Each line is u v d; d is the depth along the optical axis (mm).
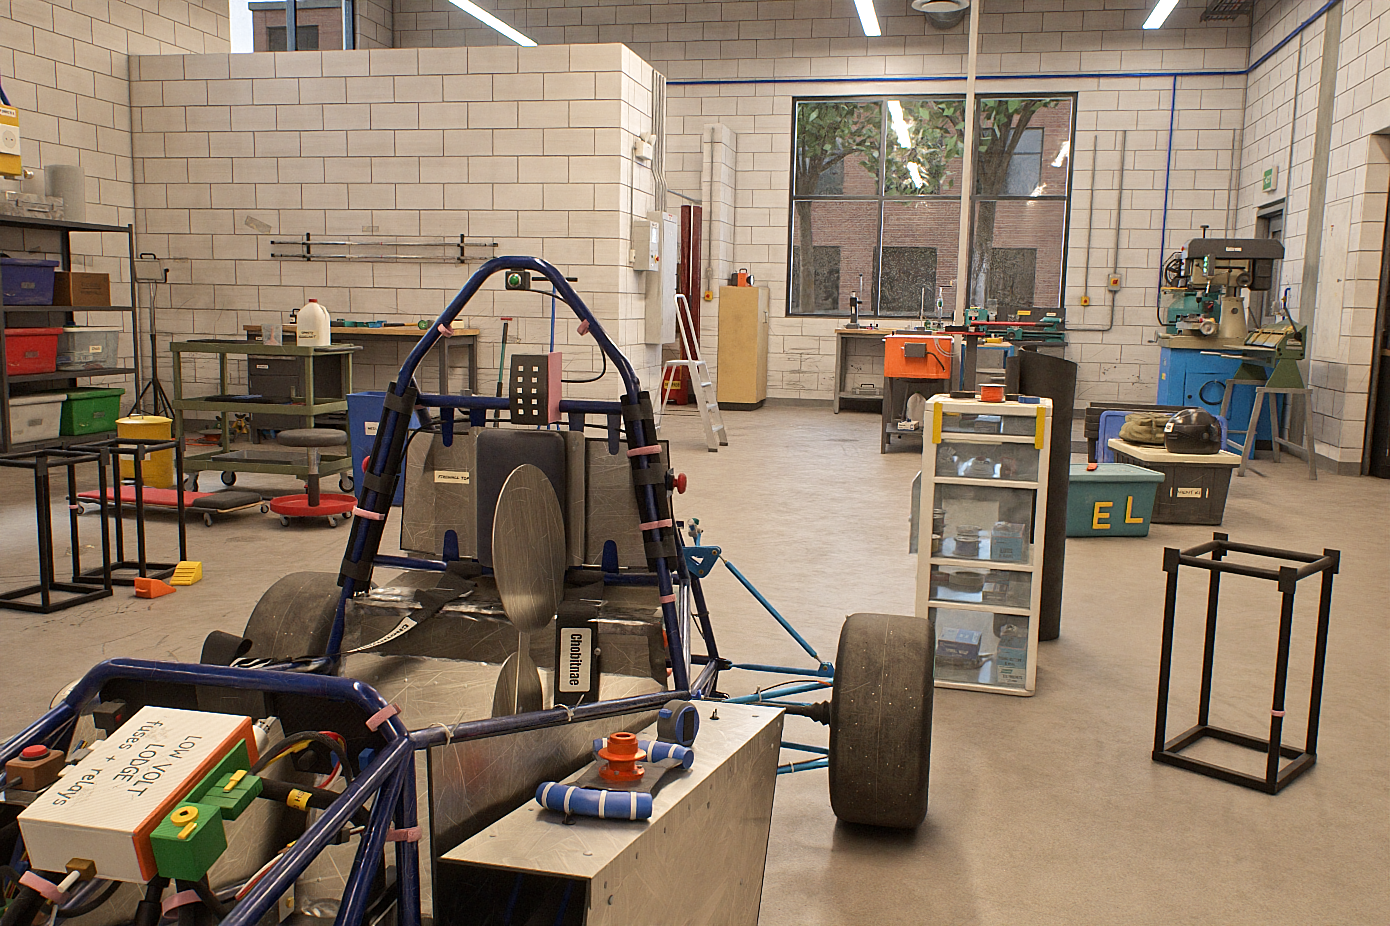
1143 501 5958
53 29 8643
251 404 6415
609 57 8602
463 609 2193
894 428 9428
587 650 2138
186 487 6626
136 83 9433
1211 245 9370
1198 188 12102
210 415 9681
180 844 1099
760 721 1936
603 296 8845
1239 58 11866
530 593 2062
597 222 8781
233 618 4136
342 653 2128
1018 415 3386
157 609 4232
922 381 10194
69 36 8794
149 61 9384
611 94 8634
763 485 7452
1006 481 3418
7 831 1294
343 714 1351
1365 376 8404
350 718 1351
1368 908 2275
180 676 1361
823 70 12739
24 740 1323
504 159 8869
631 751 1532
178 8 9987
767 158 12987
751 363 12548
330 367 9197
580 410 2219
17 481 6983
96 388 8840
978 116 12516
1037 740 3128
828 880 2340
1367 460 8563
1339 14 9037
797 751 3014
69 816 1126
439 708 2172
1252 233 11359
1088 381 12583
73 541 4568
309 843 1130
